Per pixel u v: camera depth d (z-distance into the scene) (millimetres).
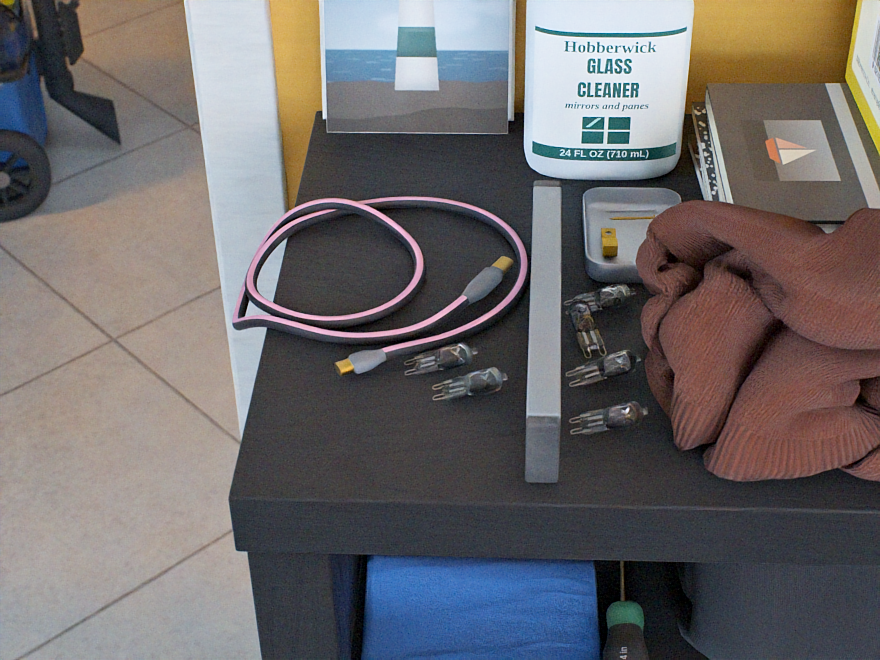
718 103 963
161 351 2256
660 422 809
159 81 2927
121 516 1980
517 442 798
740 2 1061
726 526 764
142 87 2909
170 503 1998
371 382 840
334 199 963
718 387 762
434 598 1049
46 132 2631
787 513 756
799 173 895
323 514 773
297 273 924
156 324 2309
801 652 921
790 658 924
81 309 2343
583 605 1044
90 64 2988
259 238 1188
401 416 817
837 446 748
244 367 1269
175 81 2926
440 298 901
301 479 779
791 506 757
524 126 1004
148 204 2578
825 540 767
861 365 747
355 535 781
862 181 886
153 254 2459
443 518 770
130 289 2383
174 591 1874
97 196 2601
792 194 877
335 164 1025
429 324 869
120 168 2673
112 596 1869
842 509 755
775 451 752
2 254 2467
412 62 1039
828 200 871
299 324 867
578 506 761
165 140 2748
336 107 1052
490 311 878
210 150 1141
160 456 2072
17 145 2459
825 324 738
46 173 2503
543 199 912
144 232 2510
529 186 998
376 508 768
